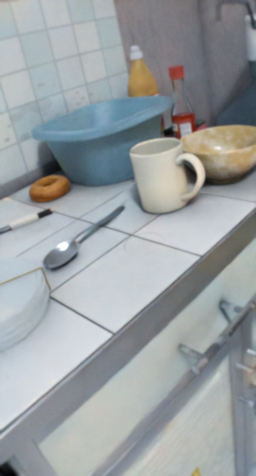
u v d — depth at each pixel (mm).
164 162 528
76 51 852
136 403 433
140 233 538
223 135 681
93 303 423
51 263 505
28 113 805
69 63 847
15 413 311
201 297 483
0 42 719
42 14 767
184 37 1104
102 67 916
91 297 433
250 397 713
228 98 1218
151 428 469
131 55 866
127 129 667
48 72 815
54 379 337
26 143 820
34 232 613
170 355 462
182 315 460
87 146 663
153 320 406
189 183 654
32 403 318
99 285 450
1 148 780
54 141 709
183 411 534
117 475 440
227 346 573
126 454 442
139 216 584
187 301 458
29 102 800
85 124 850
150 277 443
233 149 675
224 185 618
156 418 476
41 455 338
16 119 788
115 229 564
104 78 929
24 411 313
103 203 658
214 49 1159
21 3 726
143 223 562
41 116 830
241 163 569
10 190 819
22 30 745
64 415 349
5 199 781
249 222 517
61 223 620
